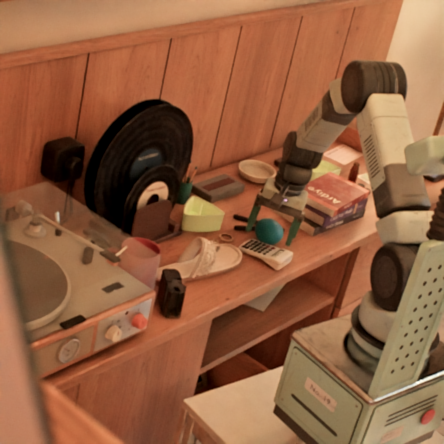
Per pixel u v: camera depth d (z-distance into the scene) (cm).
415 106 346.4
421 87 342.9
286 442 188.5
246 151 272.6
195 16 232.5
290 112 280.5
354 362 173.6
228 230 237.2
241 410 194.1
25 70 196.7
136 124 209.2
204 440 190.5
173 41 227.2
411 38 320.3
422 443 196.1
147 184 216.7
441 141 149.3
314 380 175.5
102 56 211.7
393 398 170.2
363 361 174.4
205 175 259.8
